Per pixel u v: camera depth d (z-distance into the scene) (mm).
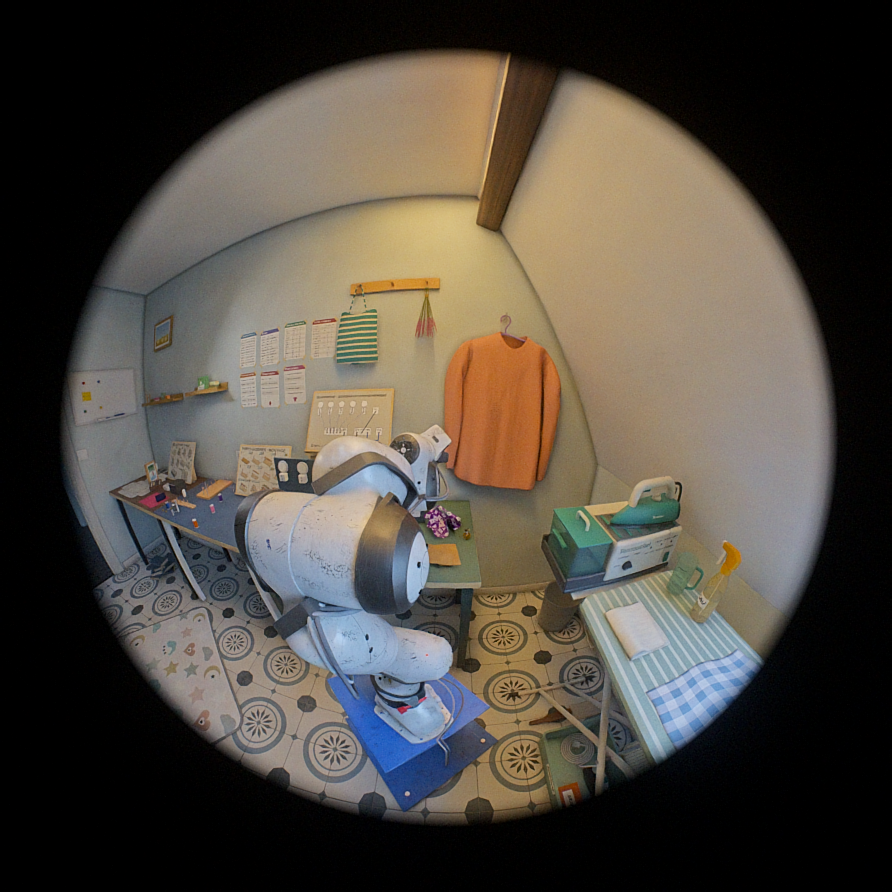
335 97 311
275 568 190
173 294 1114
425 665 336
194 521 857
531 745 532
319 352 1294
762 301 181
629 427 931
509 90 248
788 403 191
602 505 778
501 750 529
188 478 1307
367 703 439
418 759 489
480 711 434
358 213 1094
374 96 338
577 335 1048
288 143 452
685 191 198
